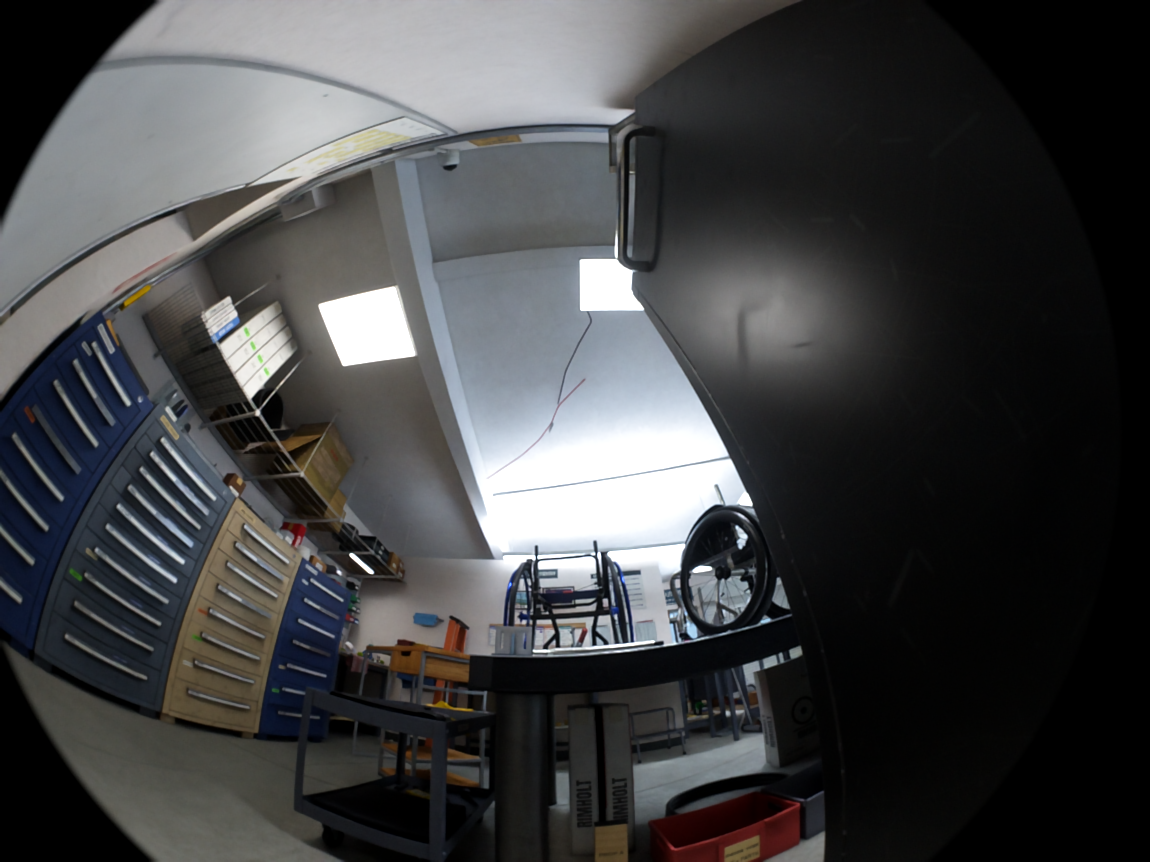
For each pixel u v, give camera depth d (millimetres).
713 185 272
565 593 1559
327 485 2385
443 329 2036
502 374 2465
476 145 1244
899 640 86
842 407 163
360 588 3551
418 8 116
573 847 492
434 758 554
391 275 1812
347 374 2306
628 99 529
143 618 532
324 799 401
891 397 118
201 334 1172
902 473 110
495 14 156
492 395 2589
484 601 3477
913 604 85
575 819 590
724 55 141
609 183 1572
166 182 183
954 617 53
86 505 374
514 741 626
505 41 231
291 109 236
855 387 149
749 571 1178
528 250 1803
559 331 2272
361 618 3250
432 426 2748
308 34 91
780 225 190
